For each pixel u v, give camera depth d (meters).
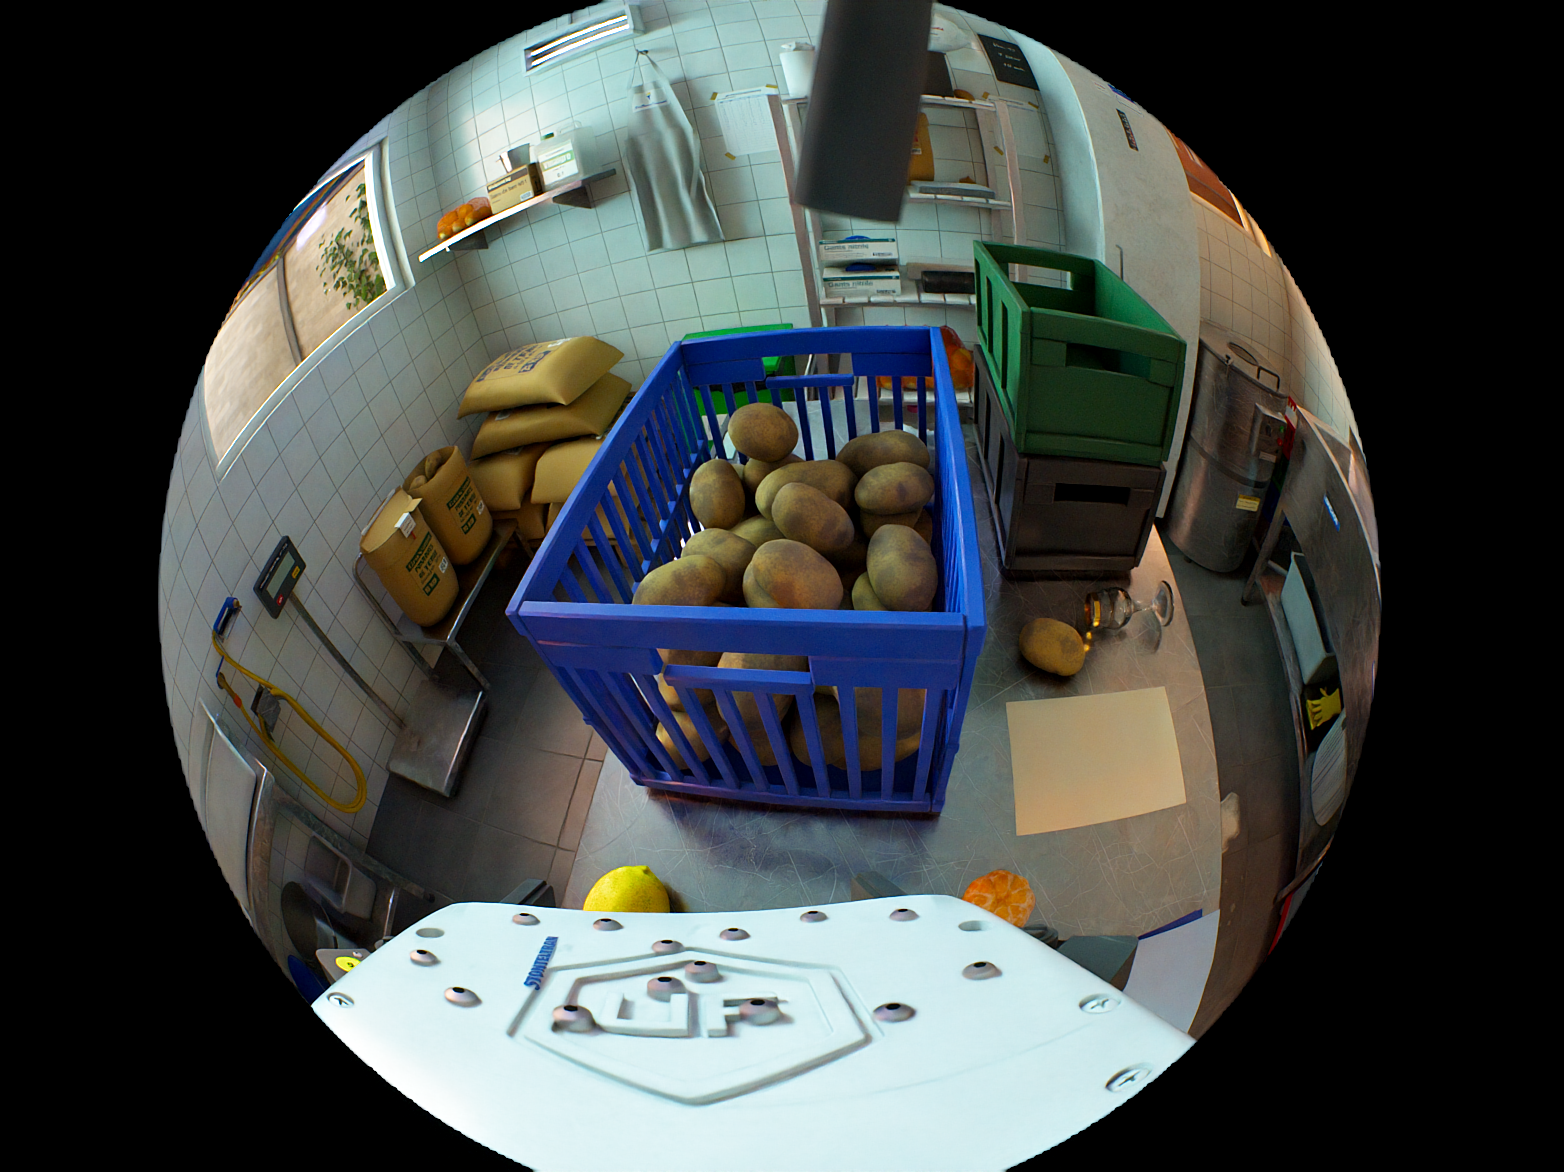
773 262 1.757
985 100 1.041
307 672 1.301
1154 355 0.409
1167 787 0.442
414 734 1.658
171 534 0.523
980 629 0.290
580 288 1.907
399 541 1.444
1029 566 0.662
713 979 0.059
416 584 1.547
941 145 1.263
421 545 1.550
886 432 0.607
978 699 0.568
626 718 0.519
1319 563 0.888
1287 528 1.479
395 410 1.662
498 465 1.954
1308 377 1.057
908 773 0.518
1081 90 0.608
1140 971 0.297
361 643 1.583
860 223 1.582
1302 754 0.900
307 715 1.214
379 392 1.554
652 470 0.563
